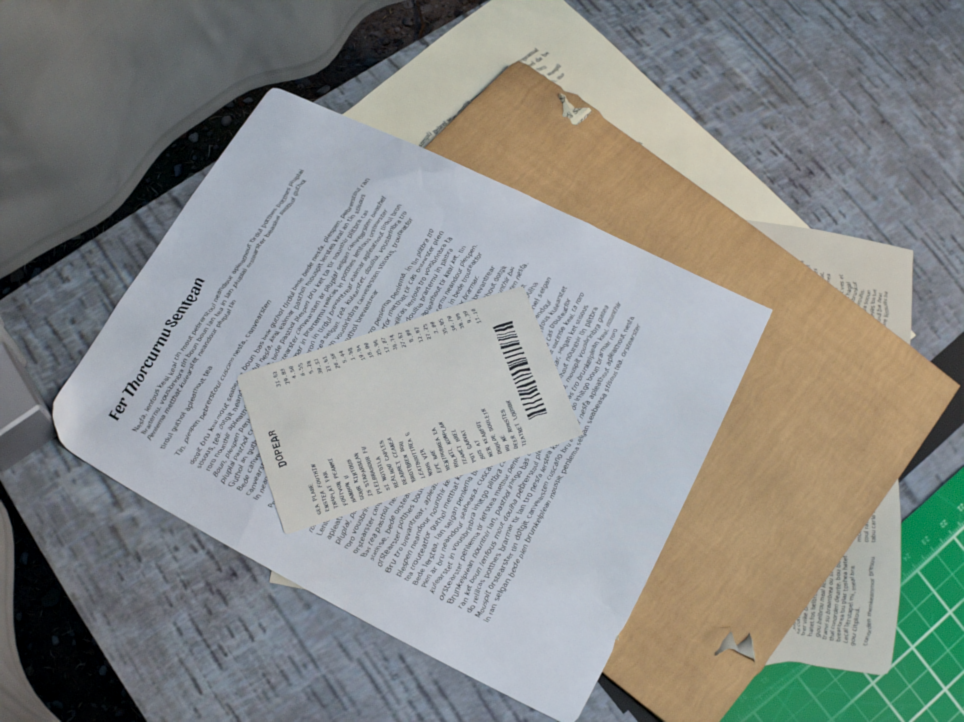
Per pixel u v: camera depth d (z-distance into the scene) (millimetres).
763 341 580
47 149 539
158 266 600
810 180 620
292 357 576
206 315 588
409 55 648
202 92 614
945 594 534
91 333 587
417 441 559
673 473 555
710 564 538
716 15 660
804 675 521
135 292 594
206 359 578
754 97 639
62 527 549
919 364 576
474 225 603
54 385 576
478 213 606
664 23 657
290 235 602
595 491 552
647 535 543
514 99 632
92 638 1357
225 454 563
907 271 599
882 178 621
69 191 574
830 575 538
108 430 566
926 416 565
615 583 535
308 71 640
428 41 652
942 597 533
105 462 560
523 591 535
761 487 552
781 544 541
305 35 612
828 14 662
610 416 565
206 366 577
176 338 583
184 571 542
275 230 604
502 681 522
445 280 592
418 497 551
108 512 552
